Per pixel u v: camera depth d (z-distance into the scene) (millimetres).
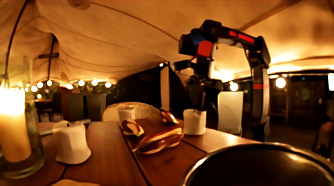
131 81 4977
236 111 1814
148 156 222
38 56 2523
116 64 3556
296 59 541
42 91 3652
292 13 336
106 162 184
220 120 1956
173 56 1861
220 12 726
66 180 71
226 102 1893
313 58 383
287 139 1263
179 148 258
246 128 2313
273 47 656
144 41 1792
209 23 302
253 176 95
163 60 3244
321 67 338
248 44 334
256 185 88
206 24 308
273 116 2951
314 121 1431
